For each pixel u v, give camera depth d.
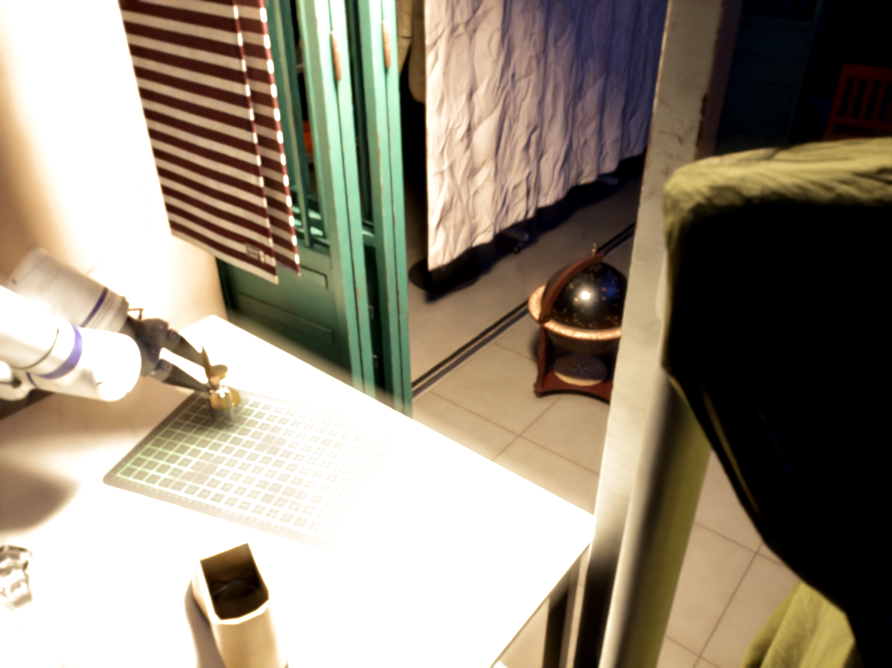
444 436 2.435
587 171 3.516
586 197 4.176
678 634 1.807
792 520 0.209
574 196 4.189
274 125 1.087
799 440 0.227
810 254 0.177
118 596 1.013
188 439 1.286
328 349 1.640
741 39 3.894
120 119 1.407
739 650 1.770
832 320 0.178
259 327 1.762
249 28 1.029
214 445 1.272
